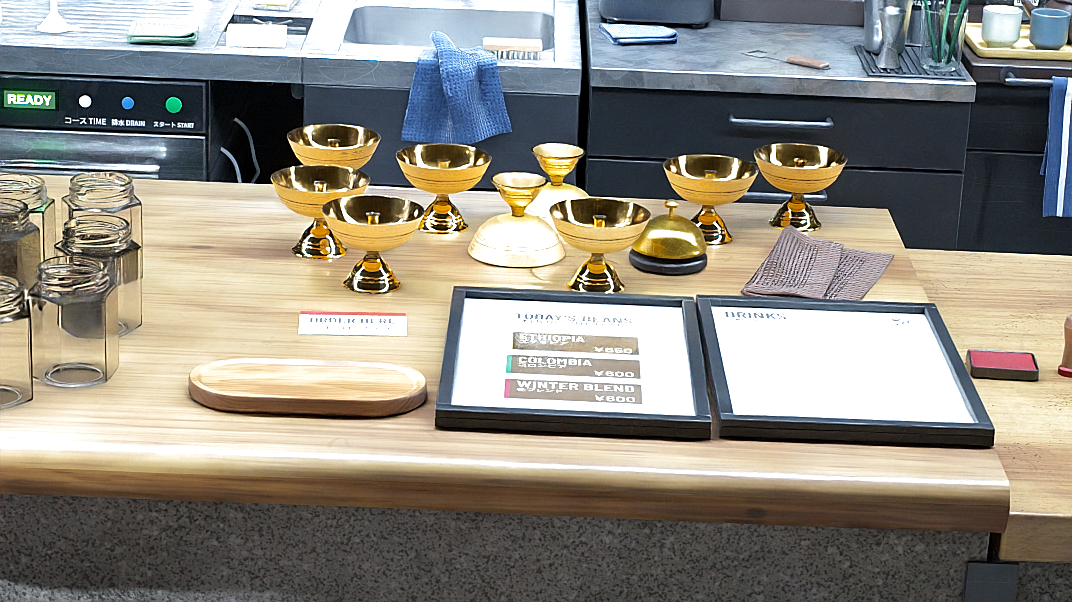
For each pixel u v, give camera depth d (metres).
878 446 2.061
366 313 2.318
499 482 1.989
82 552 2.079
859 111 3.751
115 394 2.099
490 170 3.769
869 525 2.003
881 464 2.024
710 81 3.718
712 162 2.612
